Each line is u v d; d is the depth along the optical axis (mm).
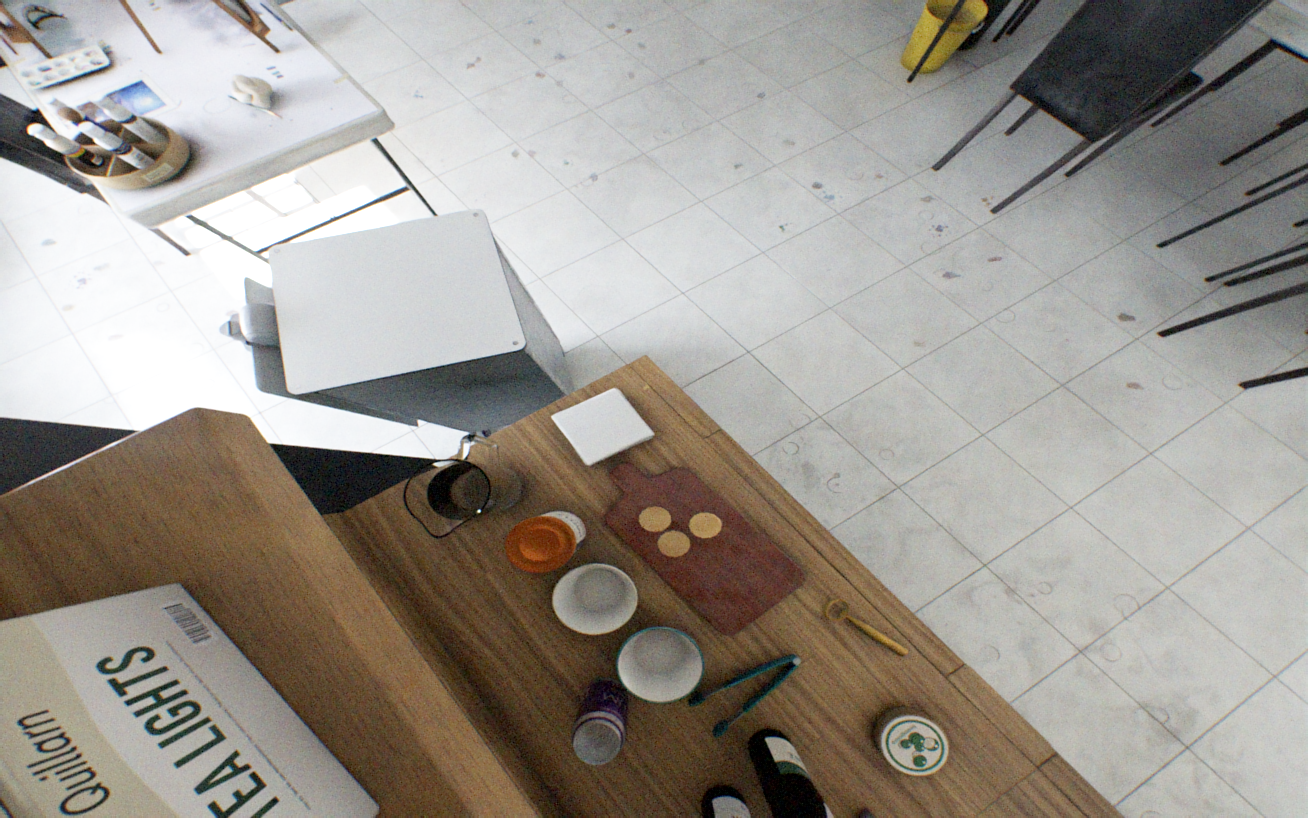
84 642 153
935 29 1911
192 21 1221
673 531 638
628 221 1891
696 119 2047
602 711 508
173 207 1074
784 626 620
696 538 639
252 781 152
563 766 575
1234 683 1385
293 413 1660
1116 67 1327
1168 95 1451
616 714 511
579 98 2089
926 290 1785
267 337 805
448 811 174
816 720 587
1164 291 1776
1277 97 2057
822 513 1541
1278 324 1731
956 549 1504
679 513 649
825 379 1681
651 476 681
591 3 2270
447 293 824
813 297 1781
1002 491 1558
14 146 1293
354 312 814
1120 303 1762
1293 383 1662
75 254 1866
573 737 492
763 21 2224
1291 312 1745
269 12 1223
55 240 1887
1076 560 1491
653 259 1837
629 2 2270
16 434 396
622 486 661
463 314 811
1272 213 1876
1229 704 1369
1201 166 1949
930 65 2070
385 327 805
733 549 634
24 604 196
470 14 2255
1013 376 1678
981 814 557
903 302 1771
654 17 2238
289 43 1192
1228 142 1985
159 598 185
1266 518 1525
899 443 1609
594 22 2231
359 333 802
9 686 131
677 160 1981
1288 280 1785
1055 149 1982
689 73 2128
